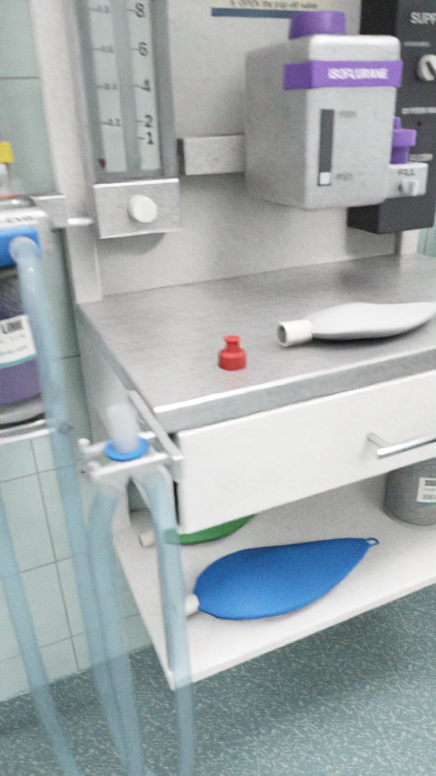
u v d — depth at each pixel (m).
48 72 0.714
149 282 0.893
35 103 0.761
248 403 0.574
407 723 1.169
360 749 1.124
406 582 0.897
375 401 0.646
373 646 1.340
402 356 0.636
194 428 0.566
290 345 0.667
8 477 0.958
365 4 0.843
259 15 0.803
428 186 0.927
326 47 0.622
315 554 0.906
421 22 0.810
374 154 0.698
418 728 1.158
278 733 1.159
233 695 1.239
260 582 0.834
